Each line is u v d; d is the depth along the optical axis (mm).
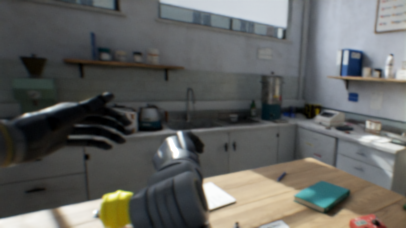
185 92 2729
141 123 2139
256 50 3169
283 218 919
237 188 1136
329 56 3334
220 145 2454
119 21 2281
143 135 2011
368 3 2833
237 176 1269
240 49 3037
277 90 2915
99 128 449
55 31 2040
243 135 2590
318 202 1000
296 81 3633
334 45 3256
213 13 2840
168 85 2614
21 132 316
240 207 976
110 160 1922
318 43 3473
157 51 2353
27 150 325
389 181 2113
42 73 2030
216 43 2849
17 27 1911
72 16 2086
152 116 2142
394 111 2680
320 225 889
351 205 1044
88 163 1842
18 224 796
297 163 1512
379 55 2771
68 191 1800
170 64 2600
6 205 1619
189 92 2755
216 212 933
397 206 1059
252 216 920
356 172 2371
